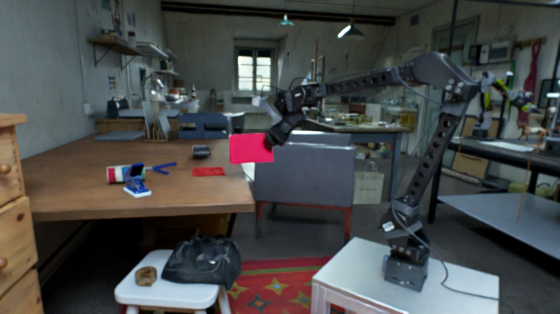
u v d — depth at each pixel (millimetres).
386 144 5589
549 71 3355
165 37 5873
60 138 1850
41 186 1075
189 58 6379
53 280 1719
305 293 1743
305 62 6798
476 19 4261
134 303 984
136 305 1030
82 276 1858
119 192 1032
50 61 1753
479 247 2324
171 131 2146
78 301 1641
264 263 2035
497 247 2331
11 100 1412
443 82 701
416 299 777
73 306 1603
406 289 816
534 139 2709
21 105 1484
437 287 828
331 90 991
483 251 2266
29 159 1463
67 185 1092
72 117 2009
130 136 2068
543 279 1935
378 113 5950
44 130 1679
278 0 5215
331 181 2192
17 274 749
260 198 2309
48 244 1698
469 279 867
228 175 1267
